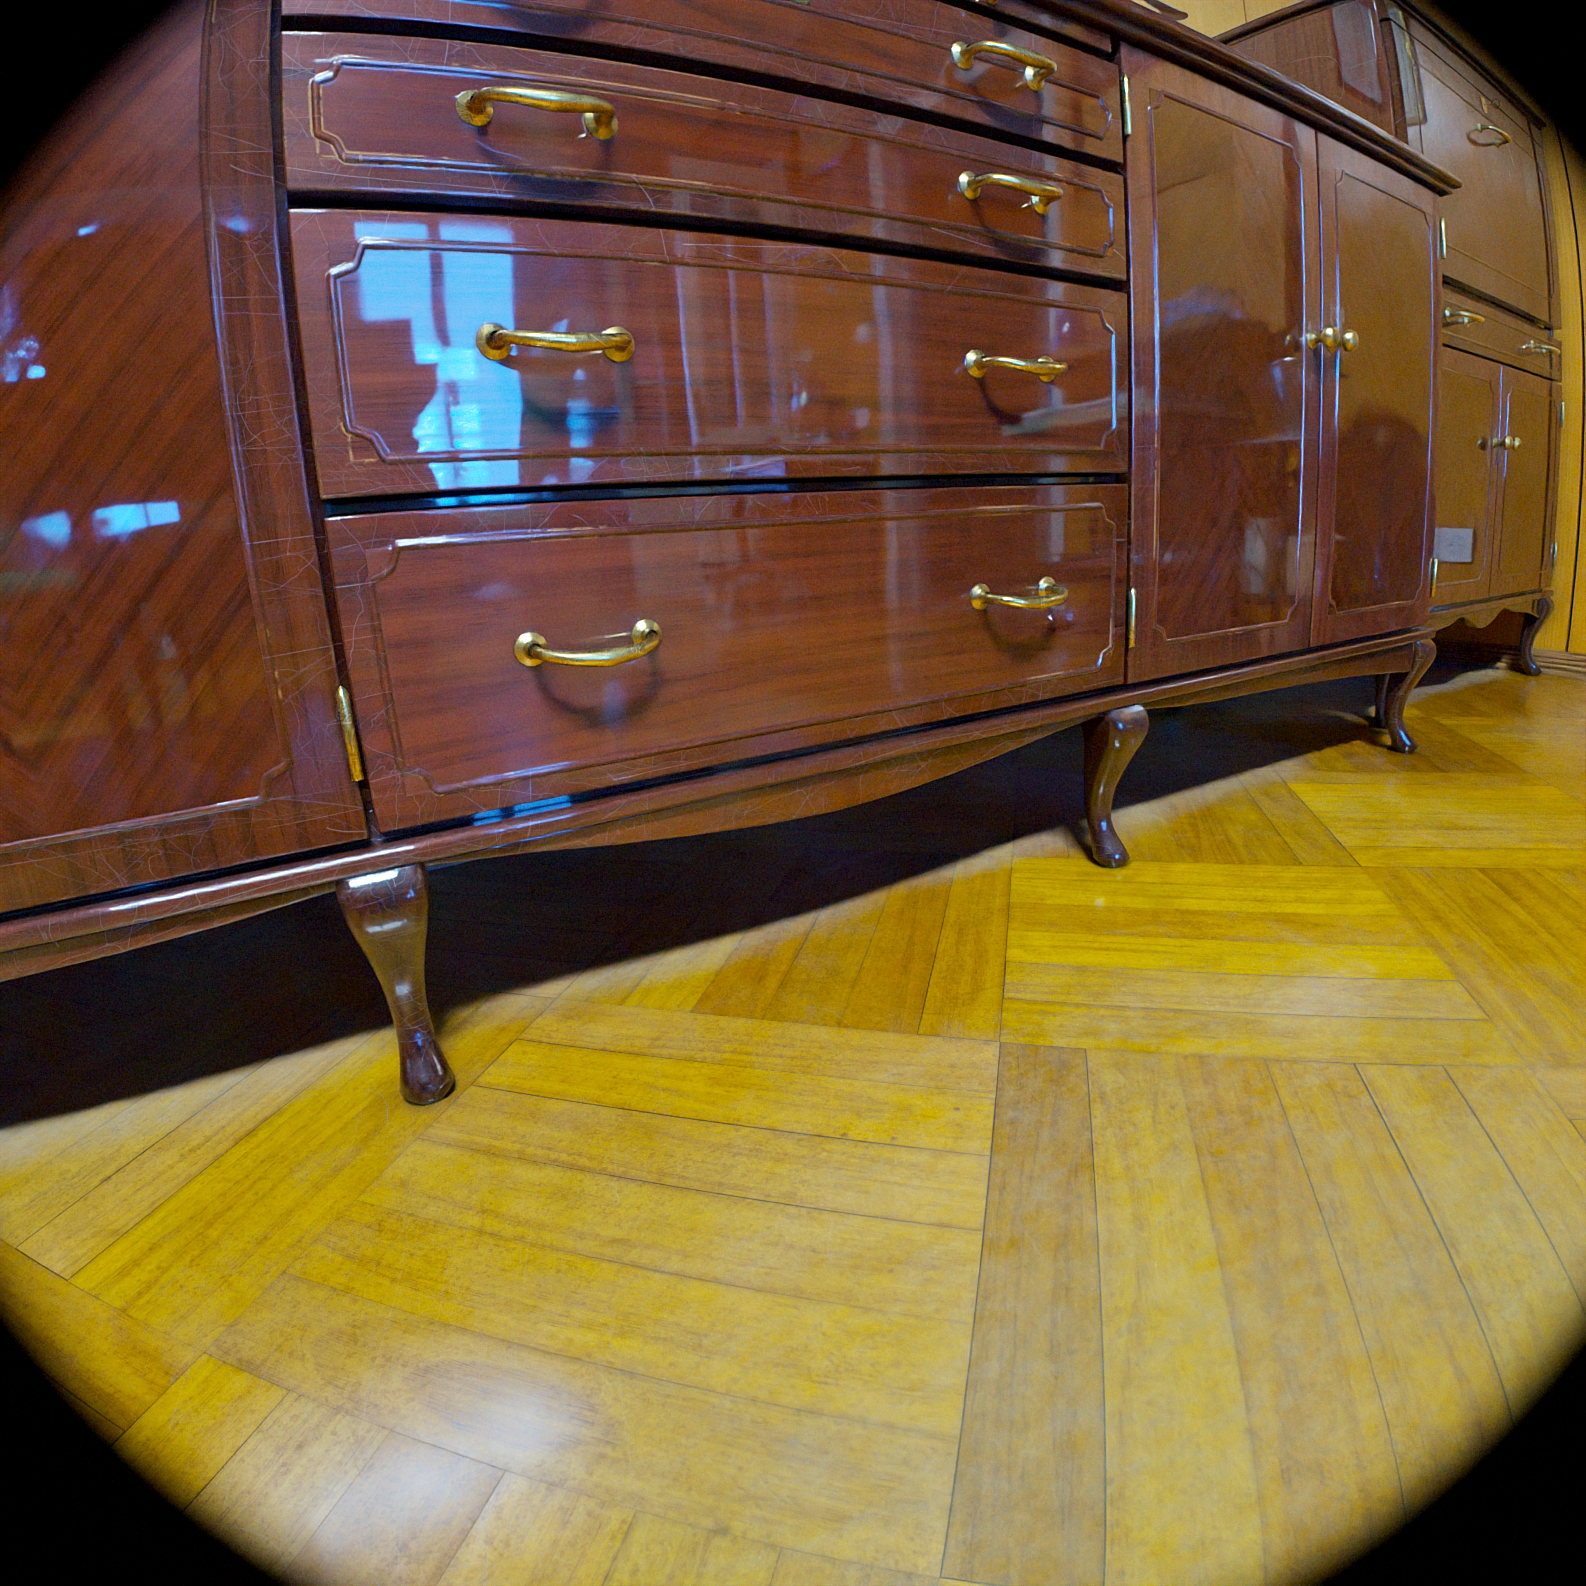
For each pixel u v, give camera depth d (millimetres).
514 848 614
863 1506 322
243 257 455
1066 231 753
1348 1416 331
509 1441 356
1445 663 2038
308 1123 589
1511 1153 471
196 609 481
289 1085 635
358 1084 636
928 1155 535
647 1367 395
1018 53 644
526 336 512
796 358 645
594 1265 461
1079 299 776
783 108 599
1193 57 781
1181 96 797
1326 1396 343
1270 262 909
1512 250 1452
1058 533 815
